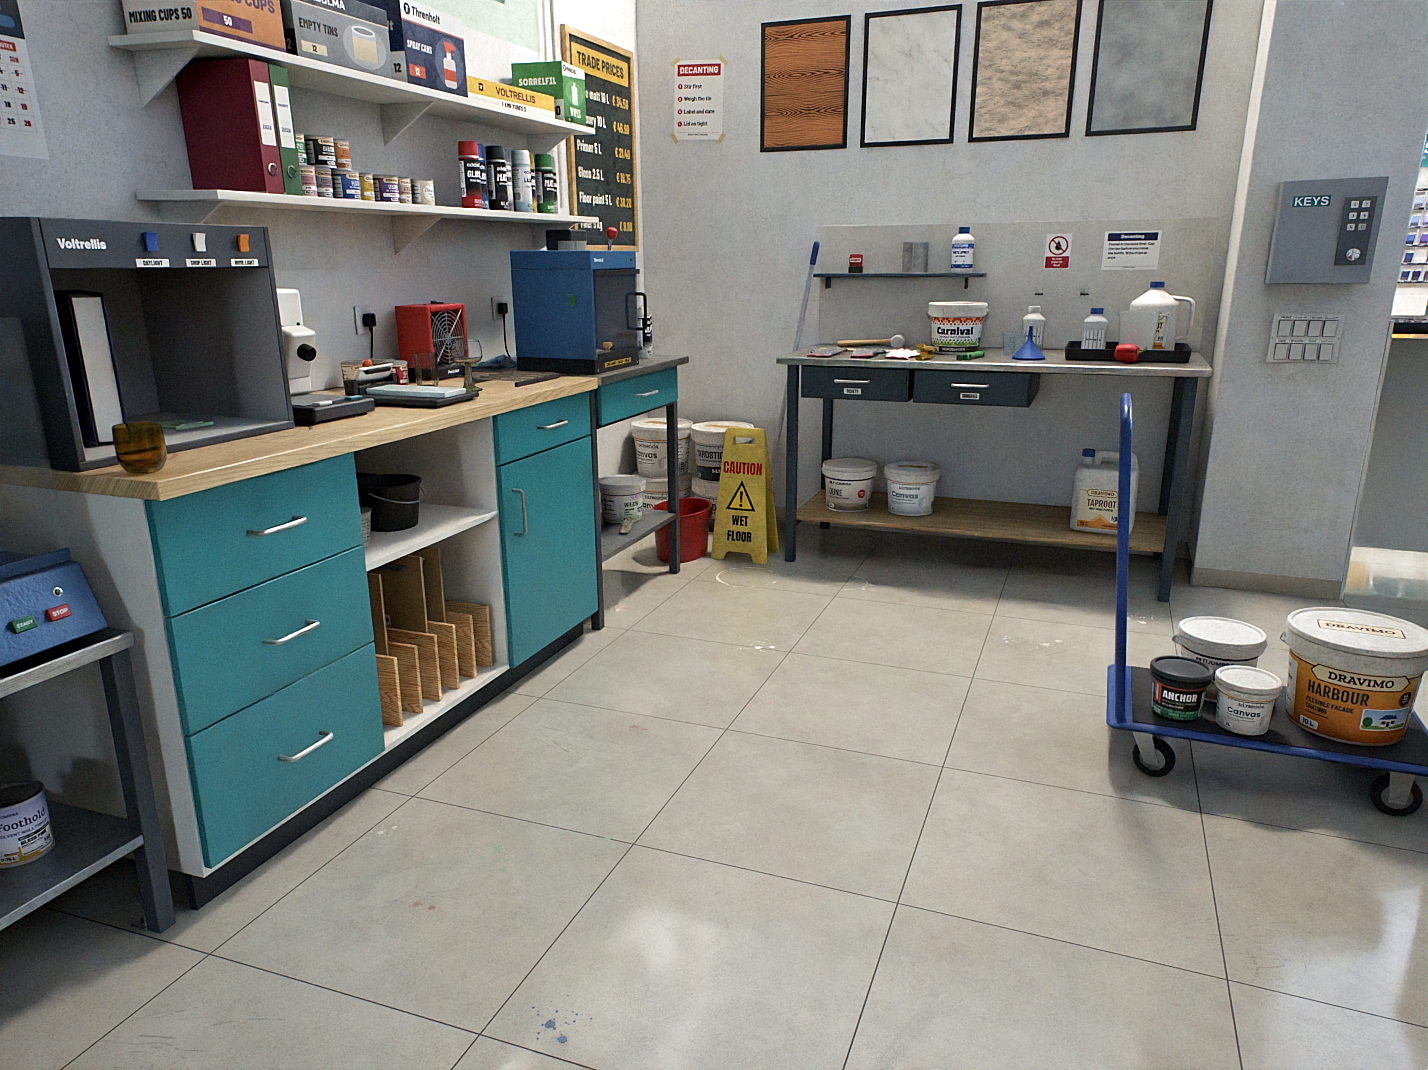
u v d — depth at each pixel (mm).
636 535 3764
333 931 1981
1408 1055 1684
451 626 2753
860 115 4339
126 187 2332
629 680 3120
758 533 4269
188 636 1888
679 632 3512
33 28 2119
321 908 2050
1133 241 4067
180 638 1873
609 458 4725
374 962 1894
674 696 3005
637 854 2219
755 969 1865
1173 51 3877
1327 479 3733
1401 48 3342
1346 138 3451
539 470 3007
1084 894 2081
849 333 4571
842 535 4711
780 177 4528
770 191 4561
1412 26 3318
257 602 2035
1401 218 3455
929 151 4277
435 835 2299
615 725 2823
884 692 3027
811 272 4219
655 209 4777
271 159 2411
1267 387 3723
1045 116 4085
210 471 1862
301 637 2157
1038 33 4020
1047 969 1867
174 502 1832
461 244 3511
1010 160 4176
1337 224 3437
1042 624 3575
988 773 2557
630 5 4511
